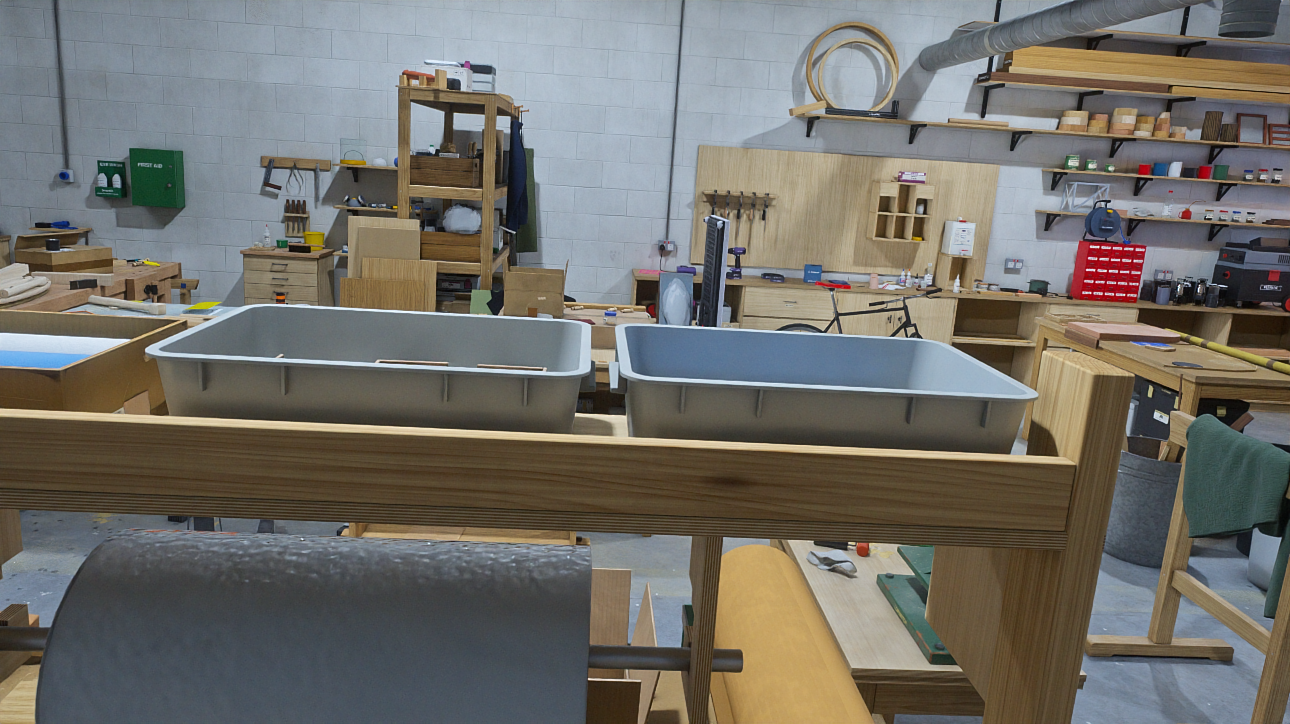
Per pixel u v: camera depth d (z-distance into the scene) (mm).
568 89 7522
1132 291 7706
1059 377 803
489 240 5772
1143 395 5392
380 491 742
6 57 7254
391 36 7363
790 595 1493
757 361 1022
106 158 7459
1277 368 5032
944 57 7083
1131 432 5506
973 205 7883
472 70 6379
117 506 733
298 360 749
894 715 2891
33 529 4146
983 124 7537
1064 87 7385
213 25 7279
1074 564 787
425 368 751
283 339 990
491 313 5779
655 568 4160
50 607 3491
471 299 5794
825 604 2119
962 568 1010
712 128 7648
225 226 7625
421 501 745
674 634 3590
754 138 7683
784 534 768
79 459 723
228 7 7255
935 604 1080
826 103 7486
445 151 5794
